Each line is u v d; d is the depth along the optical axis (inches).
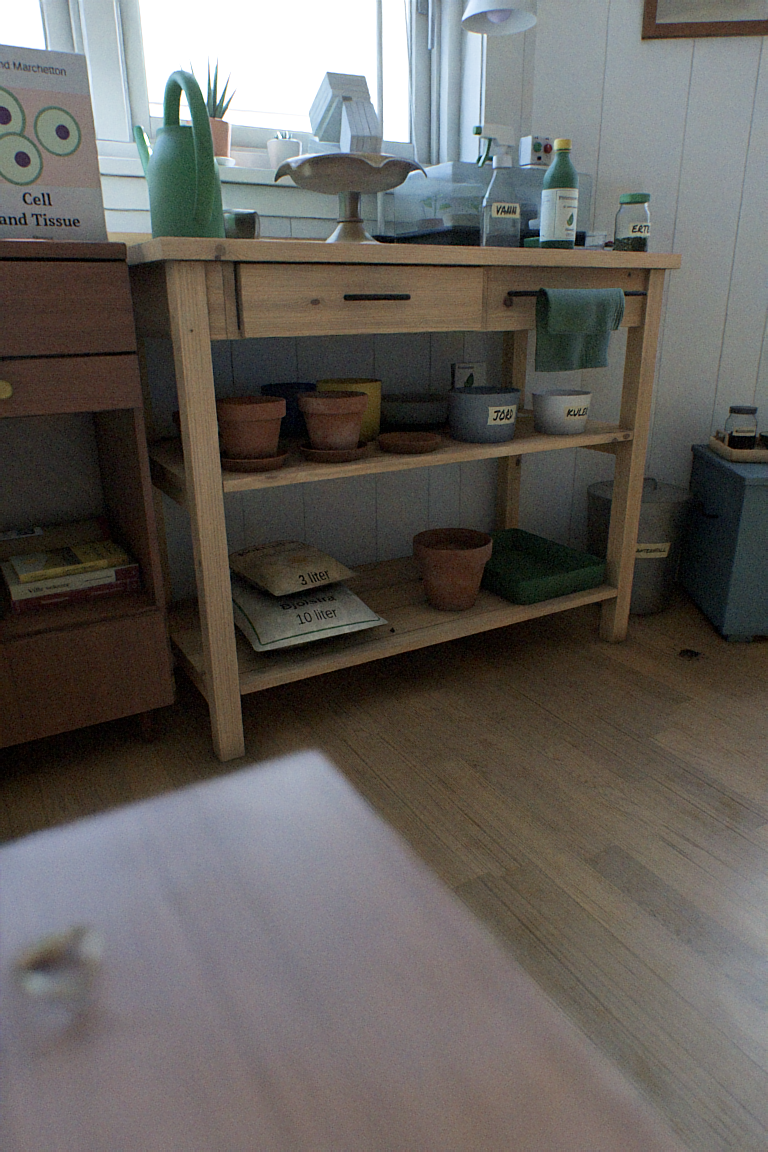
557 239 54.72
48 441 58.31
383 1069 5.90
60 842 8.45
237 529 69.05
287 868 8.03
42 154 43.94
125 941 7.12
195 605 65.70
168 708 59.99
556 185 53.61
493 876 42.10
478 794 49.13
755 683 62.89
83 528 58.26
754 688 62.09
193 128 41.40
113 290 43.38
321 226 64.74
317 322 46.78
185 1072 5.89
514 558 76.33
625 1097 5.67
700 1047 32.26
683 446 80.94
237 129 63.81
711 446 76.25
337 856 8.19
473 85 68.79
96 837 8.52
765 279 74.74
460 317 51.77
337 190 50.51
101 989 6.62
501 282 53.34
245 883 7.82
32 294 41.42
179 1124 5.51
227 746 52.68
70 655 48.32
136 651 50.46
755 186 72.07
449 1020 6.30
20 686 47.31
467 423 58.38
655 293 60.29
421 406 63.88
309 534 72.92
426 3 68.33
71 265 41.95
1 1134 5.45
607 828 45.82
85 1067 5.93
